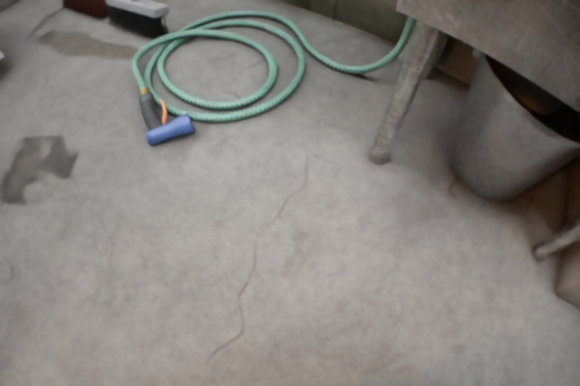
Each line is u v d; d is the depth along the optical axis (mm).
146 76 770
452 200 634
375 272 559
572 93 290
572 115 511
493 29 305
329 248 580
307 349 493
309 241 586
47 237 567
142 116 727
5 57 896
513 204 633
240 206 617
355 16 875
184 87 775
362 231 597
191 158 669
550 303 518
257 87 777
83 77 807
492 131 500
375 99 768
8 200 605
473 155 580
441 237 593
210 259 564
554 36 262
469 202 633
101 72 814
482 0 287
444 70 840
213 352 485
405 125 730
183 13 960
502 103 448
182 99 740
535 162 466
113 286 530
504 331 497
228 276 550
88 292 520
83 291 520
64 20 996
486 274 555
